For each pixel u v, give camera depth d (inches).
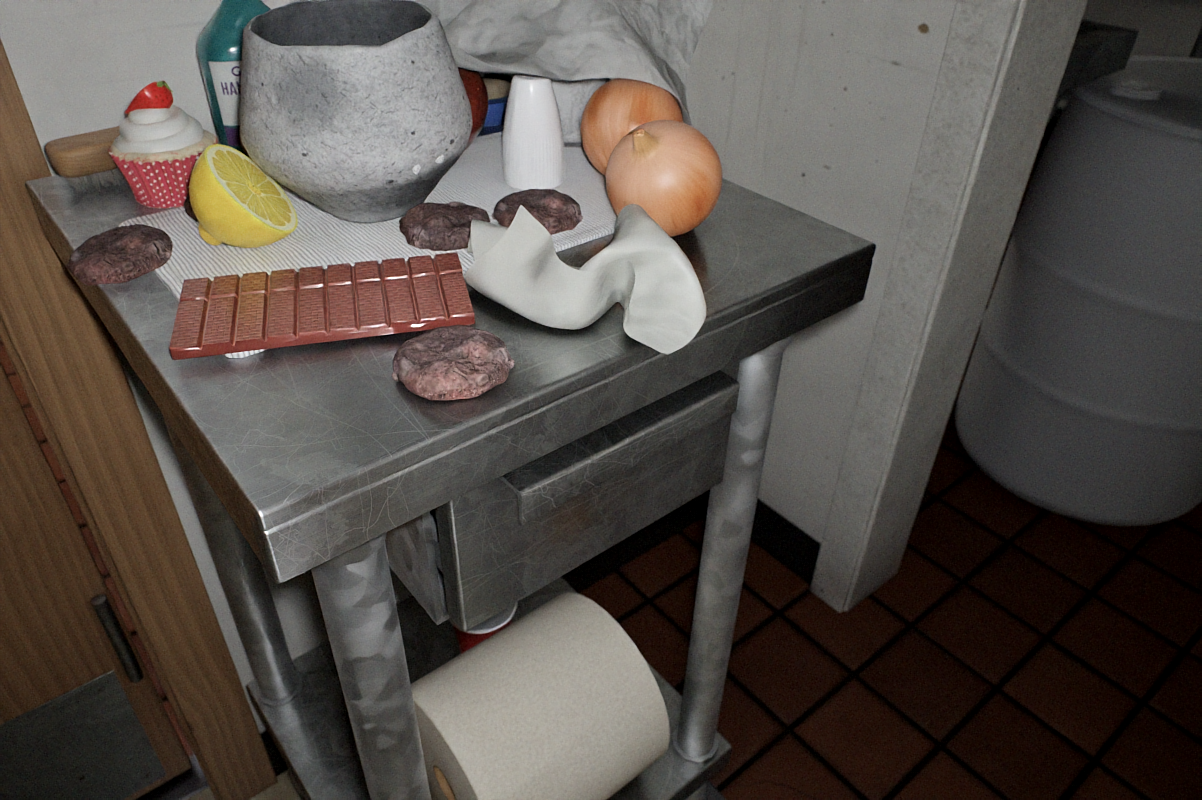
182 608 36.12
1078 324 55.43
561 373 17.50
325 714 37.89
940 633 54.53
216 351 17.45
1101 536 62.01
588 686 31.08
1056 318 56.59
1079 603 56.87
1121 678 52.08
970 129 37.04
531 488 18.09
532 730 29.68
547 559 21.46
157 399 18.70
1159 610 56.46
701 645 32.24
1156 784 46.58
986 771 46.97
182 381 16.98
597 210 23.75
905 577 58.32
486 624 40.20
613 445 19.29
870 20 39.34
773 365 24.65
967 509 63.92
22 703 37.16
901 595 57.01
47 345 27.73
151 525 33.29
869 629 54.67
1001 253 44.07
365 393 16.79
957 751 47.91
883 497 49.98
